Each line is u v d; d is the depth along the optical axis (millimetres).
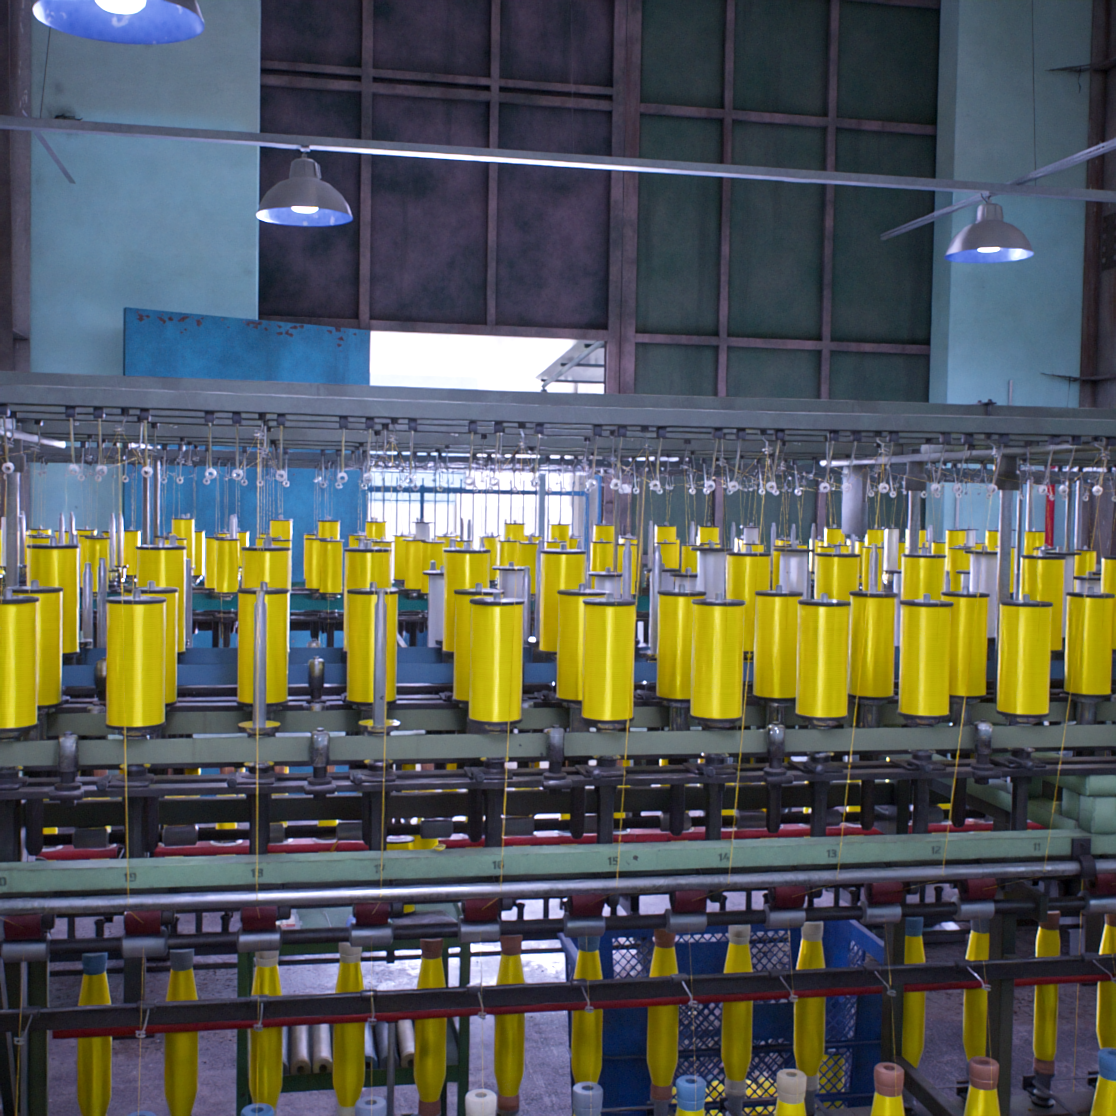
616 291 8282
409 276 8089
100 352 7461
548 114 8204
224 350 7449
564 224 8253
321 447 3021
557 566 2348
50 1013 2068
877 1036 3415
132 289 7478
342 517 7902
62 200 7388
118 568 4767
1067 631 2409
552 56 8193
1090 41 8502
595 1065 2923
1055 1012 3136
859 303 8637
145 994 4540
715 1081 3738
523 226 8206
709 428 1879
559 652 2218
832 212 8523
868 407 2483
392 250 8063
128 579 5335
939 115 8561
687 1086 2162
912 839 2097
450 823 2799
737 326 8490
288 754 1934
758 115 8404
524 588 2753
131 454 4197
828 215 8519
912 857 2087
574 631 2196
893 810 2876
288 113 7914
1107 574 2581
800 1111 2198
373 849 1973
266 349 7588
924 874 2068
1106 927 3177
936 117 8679
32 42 7323
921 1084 2741
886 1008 2900
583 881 1973
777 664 2262
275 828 2731
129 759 1892
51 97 7354
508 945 2883
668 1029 2947
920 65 8643
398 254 8071
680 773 2047
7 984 2521
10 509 2475
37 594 2033
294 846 4616
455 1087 4164
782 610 2257
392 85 7972
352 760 2125
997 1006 2446
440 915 3358
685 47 8347
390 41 8007
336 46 7949
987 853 2111
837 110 8551
